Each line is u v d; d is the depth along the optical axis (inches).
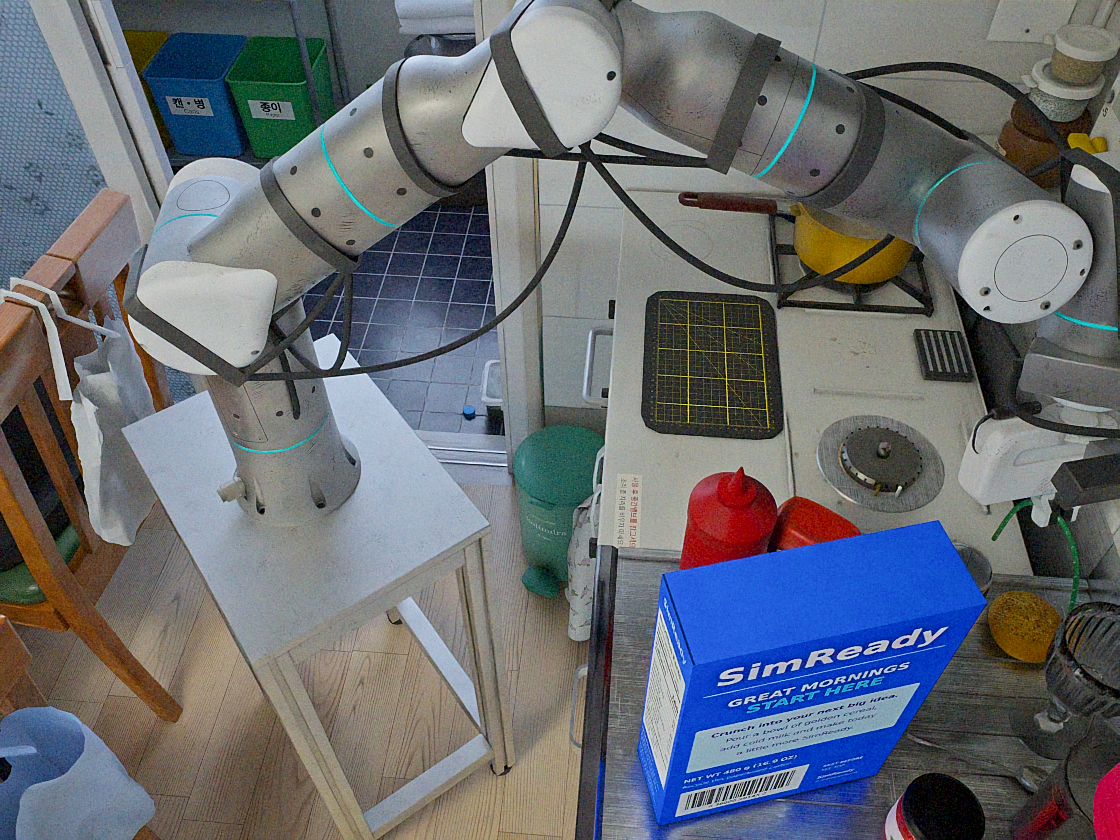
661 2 51.37
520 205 62.52
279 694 43.41
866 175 30.94
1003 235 28.11
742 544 32.79
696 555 34.44
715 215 58.37
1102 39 46.86
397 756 68.70
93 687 72.22
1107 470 30.63
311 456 43.64
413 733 69.84
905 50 52.22
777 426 46.72
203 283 31.97
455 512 45.93
